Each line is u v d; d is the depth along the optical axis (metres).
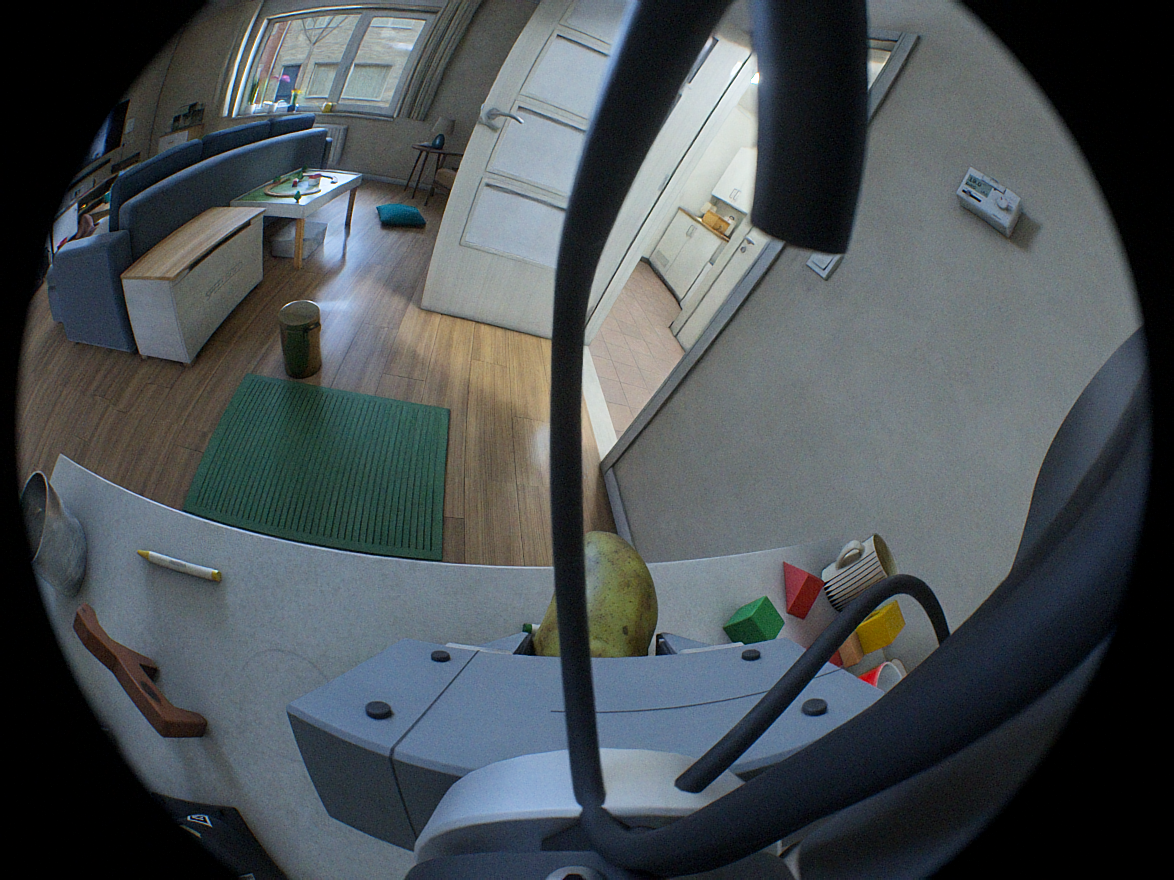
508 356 1.721
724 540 0.855
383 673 0.069
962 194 0.279
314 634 0.154
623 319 2.677
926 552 0.394
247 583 0.146
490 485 1.192
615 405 1.840
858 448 0.570
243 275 1.018
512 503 1.184
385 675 0.068
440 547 0.955
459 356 1.560
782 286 0.787
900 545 0.447
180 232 0.604
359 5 1.034
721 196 3.472
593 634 0.133
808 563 0.424
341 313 1.385
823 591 0.398
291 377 1.047
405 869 0.061
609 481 1.409
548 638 0.138
